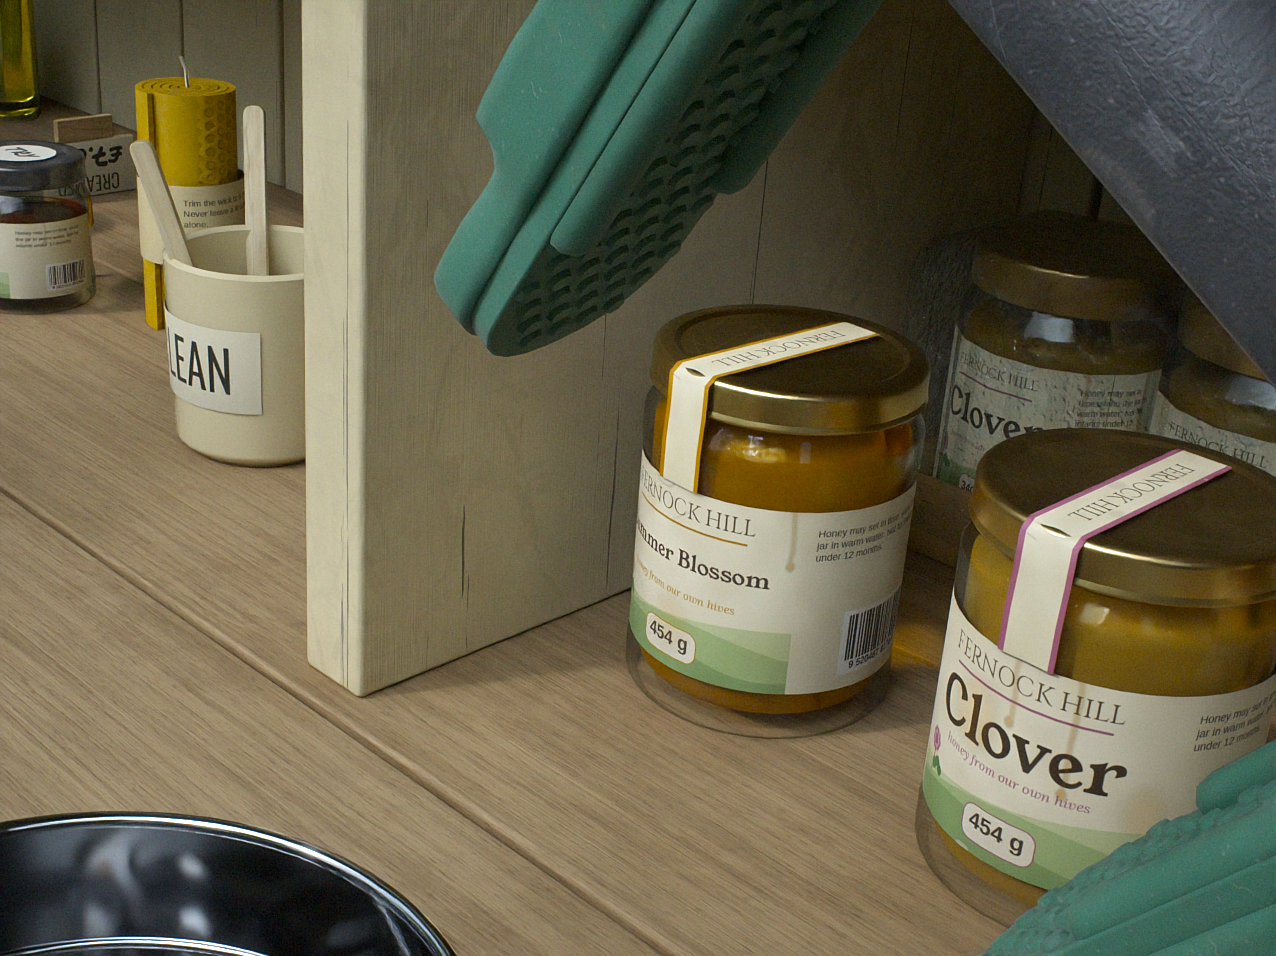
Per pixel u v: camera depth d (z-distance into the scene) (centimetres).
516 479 47.6
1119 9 10.1
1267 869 13.1
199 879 25.4
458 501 46.2
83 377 66.3
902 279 58.0
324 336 43.0
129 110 104.3
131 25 101.8
